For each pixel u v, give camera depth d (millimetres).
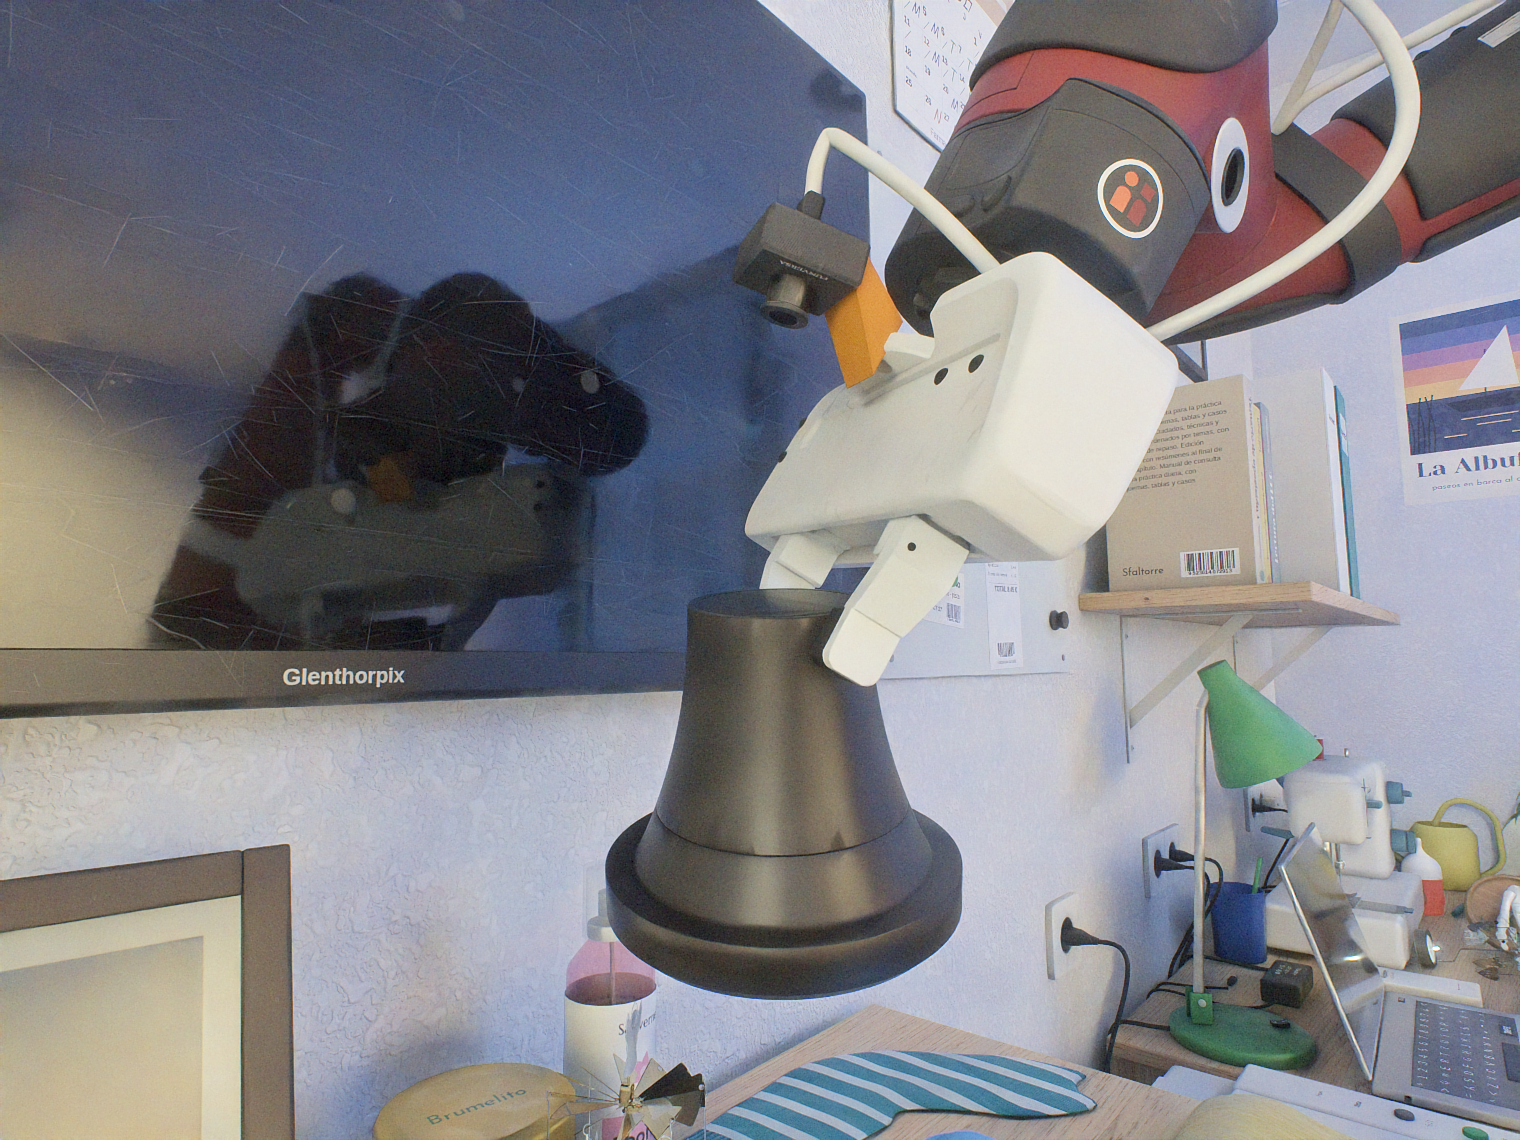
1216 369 1806
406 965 424
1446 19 365
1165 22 284
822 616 262
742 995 245
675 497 461
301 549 315
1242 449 1032
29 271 262
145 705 277
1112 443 212
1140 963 1199
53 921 280
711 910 256
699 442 478
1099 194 253
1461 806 1771
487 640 369
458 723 454
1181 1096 530
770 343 532
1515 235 1785
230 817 371
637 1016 315
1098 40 284
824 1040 611
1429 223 378
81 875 288
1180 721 1426
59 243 268
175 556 285
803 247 275
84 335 271
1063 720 1059
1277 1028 1002
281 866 325
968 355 258
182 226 294
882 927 249
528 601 386
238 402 303
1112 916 1133
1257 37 302
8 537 253
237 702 297
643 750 549
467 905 450
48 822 325
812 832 257
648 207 462
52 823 326
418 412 353
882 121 836
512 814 474
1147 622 1335
